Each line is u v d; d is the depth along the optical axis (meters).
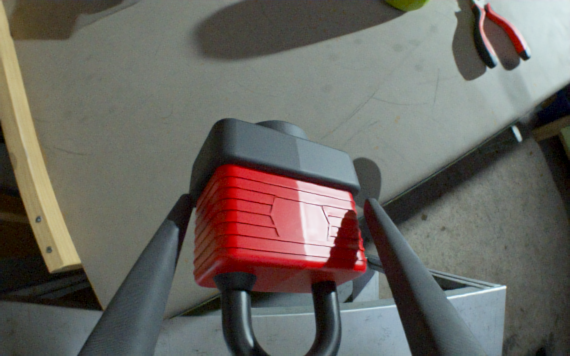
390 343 0.454
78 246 0.293
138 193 0.305
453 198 1.332
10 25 0.312
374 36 0.347
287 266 0.094
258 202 0.099
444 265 1.295
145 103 0.316
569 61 0.379
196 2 0.334
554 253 1.356
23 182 0.259
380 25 0.350
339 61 0.339
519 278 1.321
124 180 0.305
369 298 1.104
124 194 0.304
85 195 0.300
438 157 0.337
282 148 0.112
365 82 0.339
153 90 0.318
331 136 0.328
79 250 0.293
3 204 0.289
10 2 0.315
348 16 0.348
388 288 1.263
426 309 0.071
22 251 0.556
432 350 0.062
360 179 0.325
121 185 0.305
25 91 0.305
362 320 0.455
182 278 0.300
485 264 1.312
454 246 1.308
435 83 0.347
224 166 0.101
